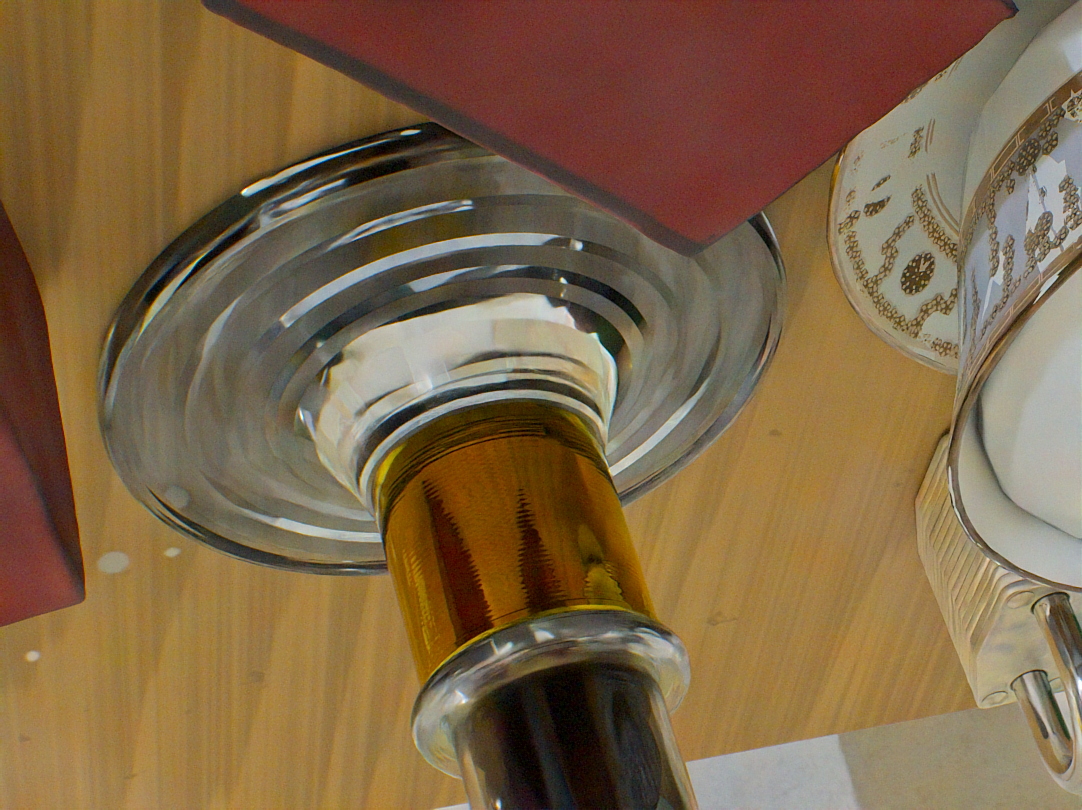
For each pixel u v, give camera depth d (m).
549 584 0.361
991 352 0.329
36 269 0.360
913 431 0.465
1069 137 0.336
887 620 0.517
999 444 0.354
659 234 0.316
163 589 0.430
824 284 0.422
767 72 0.299
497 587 0.361
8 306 0.330
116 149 0.347
